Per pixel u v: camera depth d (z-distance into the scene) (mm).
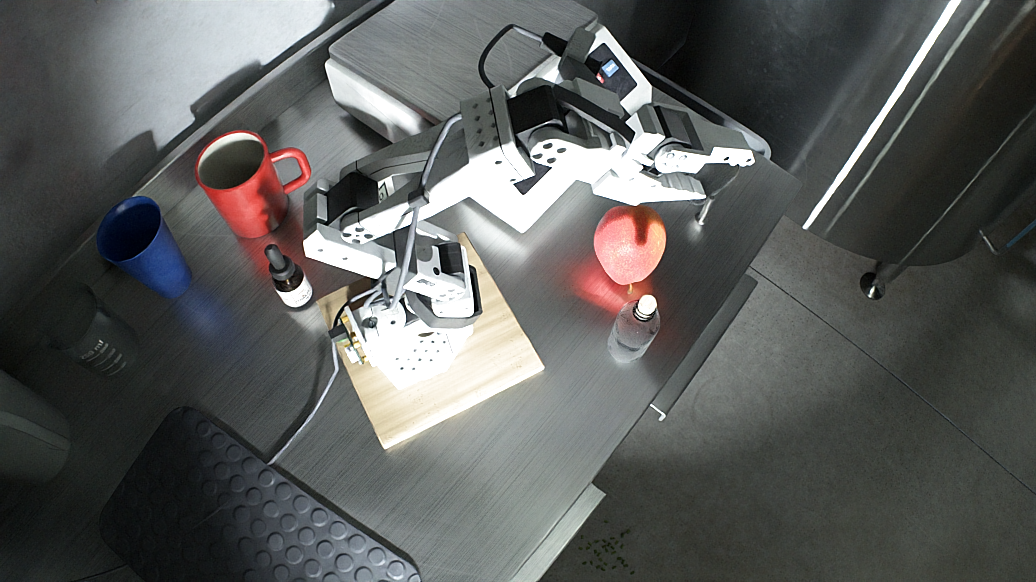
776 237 1726
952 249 1330
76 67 494
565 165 364
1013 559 1311
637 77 716
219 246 661
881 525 1369
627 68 711
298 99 752
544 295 645
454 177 362
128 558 507
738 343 1581
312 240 397
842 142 1171
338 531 533
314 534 531
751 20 1200
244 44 662
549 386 603
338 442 573
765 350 1574
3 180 491
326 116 744
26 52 440
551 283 651
